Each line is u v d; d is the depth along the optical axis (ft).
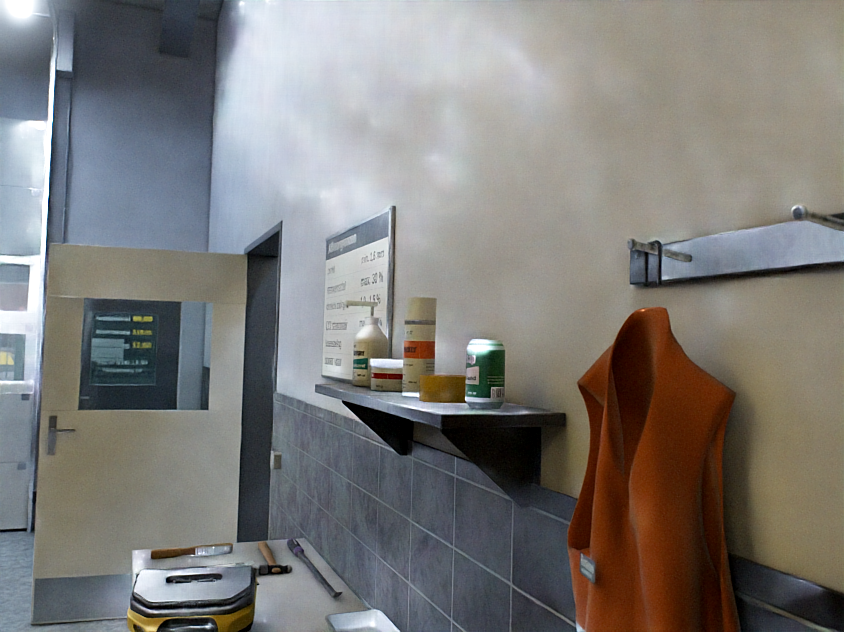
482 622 4.643
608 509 2.806
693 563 2.713
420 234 5.993
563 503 3.855
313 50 9.961
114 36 21.441
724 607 2.643
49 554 13.665
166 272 14.409
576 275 3.879
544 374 4.133
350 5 8.298
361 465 7.108
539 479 4.117
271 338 15.153
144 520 14.126
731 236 2.834
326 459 8.325
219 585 5.849
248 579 5.942
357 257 7.446
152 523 14.162
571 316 3.906
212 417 14.534
